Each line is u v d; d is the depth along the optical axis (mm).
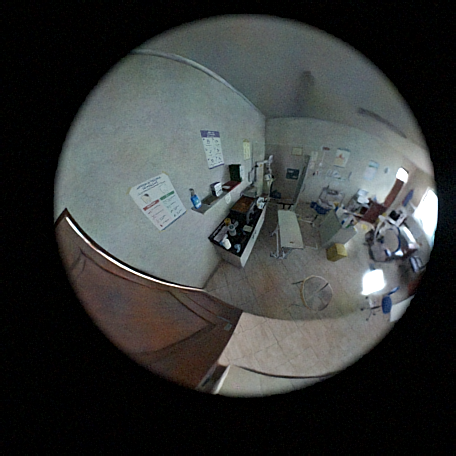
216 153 936
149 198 455
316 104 885
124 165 268
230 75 483
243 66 364
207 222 1085
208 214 1073
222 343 189
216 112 721
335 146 1683
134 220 377
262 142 2348
